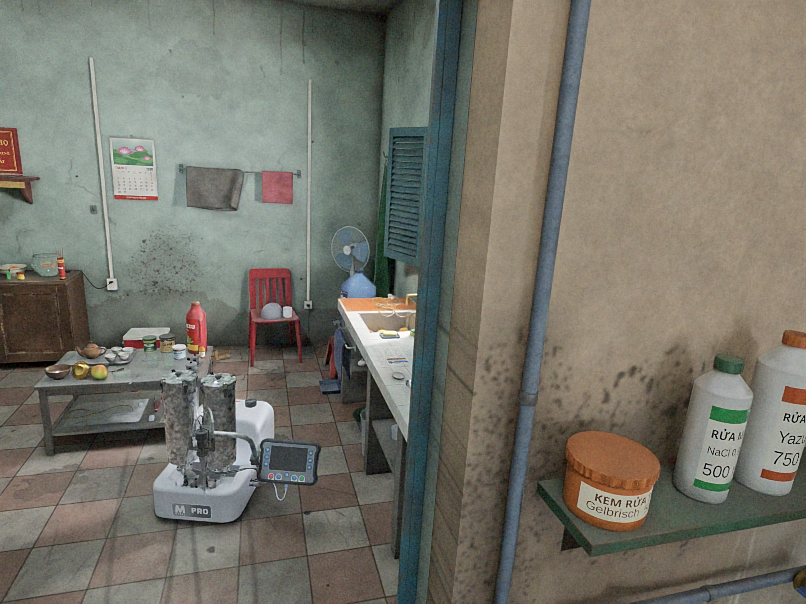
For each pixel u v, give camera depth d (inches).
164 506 97.14
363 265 194.48
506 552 27.78
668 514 25.92
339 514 103.17
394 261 167.59
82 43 152.56
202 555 90.67
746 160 27.19
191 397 95.85
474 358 26.25
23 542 91.19
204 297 181.82
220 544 93.45
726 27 24.75
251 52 165.18
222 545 93.24
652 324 28.46
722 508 26.65
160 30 156.95
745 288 29.61
